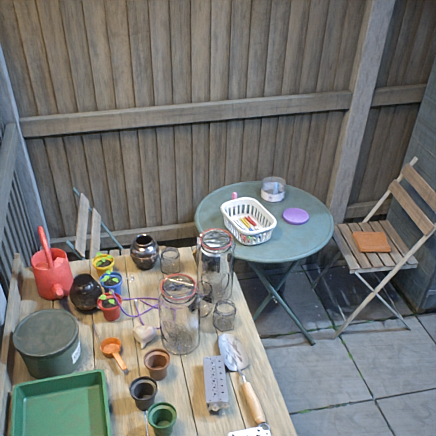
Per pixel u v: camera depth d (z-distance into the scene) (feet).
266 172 8.249
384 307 8.851
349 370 7.805
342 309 8.823
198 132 7.536
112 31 6.381
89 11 6.183
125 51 6.587
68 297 5.149
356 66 7.240
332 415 7.198
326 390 7.523
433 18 7.081
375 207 8.170
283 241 6.534
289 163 8.195
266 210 6.594
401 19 7.011
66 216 8.063
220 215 7.001
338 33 6.966
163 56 6.716
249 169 8.144
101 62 6.614
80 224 6.566
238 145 7.824
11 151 6.226
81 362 4.503
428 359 7.957
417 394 7.459
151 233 8.445
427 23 7.103
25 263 6.963
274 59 7.025
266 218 6.602
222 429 3.978
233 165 8.036
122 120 7.046
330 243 9.337
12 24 6.131
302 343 8.237
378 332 8.407
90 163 7.528
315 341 8.267
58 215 8.042
